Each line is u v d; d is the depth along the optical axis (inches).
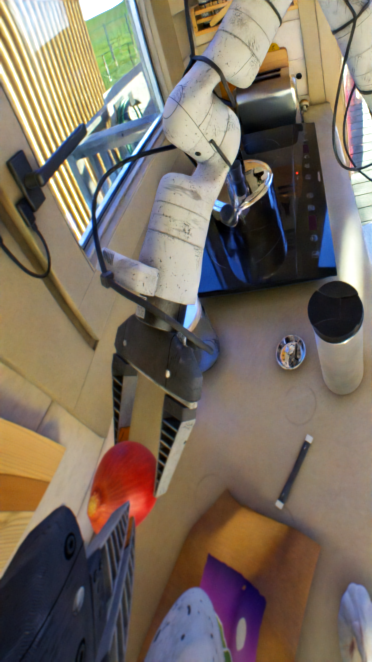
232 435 17.41
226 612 10.58
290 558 11.38
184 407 9.29
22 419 11.01
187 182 12.00
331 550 11.78
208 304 26.04
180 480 15.12
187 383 9.53
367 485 14.00
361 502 13.35
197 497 14.35
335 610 10.20
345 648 8.94
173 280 10.78
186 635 2.87
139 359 10.50
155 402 19.39
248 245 26.59
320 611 10.24
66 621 3.79
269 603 10.21
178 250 11.17
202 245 12.40
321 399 18.58
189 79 12.67
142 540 12.71
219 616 10.53
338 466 15.17
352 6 17.69
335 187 35.30
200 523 12.91
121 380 10.91
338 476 14.72
